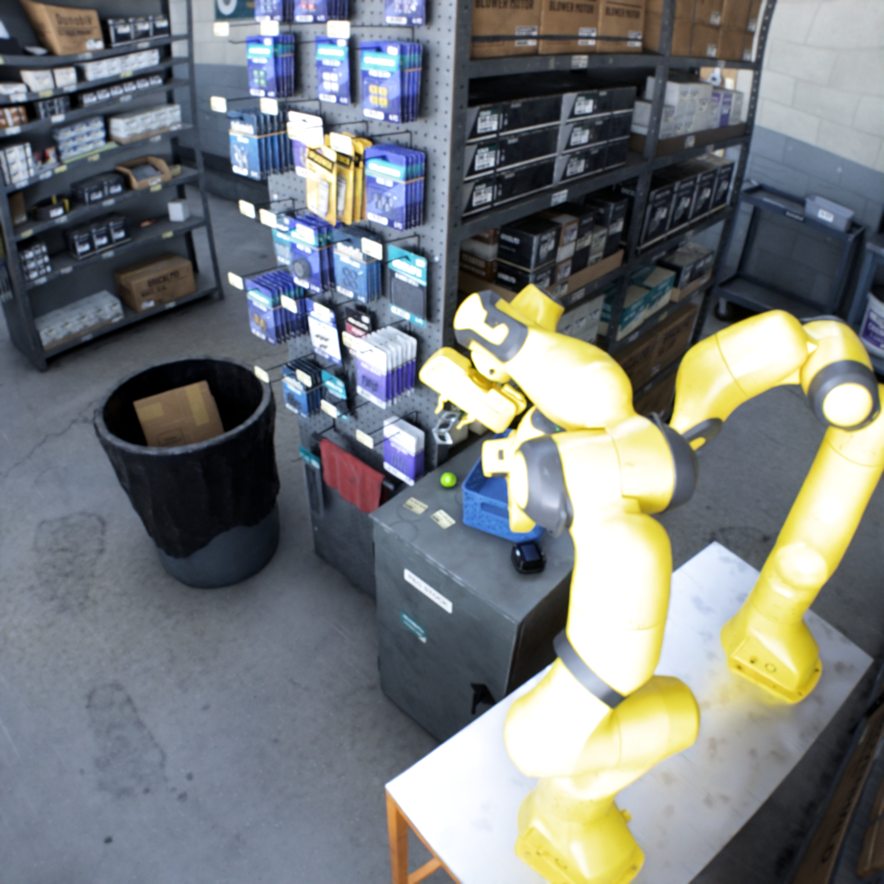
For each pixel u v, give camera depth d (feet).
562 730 2.474
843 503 3.249
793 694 3.979
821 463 3.303
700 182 7.330
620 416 2.504
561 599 4.934
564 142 5.000
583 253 6.043
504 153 4.532
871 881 3.567
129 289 12.277
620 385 2.488
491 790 3.528
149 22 9.590
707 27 5.834
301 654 7.184
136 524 8.598
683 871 3.143
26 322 10.710
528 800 3.341
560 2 4.176
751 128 7.749
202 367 7.634
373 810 5.914
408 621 5.522
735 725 3.851
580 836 3.006
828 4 10.385
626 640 2.297
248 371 7.434
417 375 5.240
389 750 6.381
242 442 6.600
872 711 6.331
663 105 5.750
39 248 10.343
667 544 2.261
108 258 12.369
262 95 4.510
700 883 5.323
